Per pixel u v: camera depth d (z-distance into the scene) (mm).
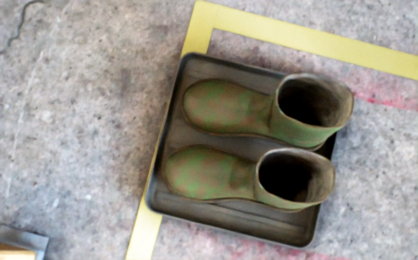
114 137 1822
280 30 1849
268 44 1846
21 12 1858
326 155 1805
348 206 1799
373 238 1791
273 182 1762
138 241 1792
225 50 1845
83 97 1833
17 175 1812
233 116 1748
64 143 1821
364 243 1789
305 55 1842
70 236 1795
